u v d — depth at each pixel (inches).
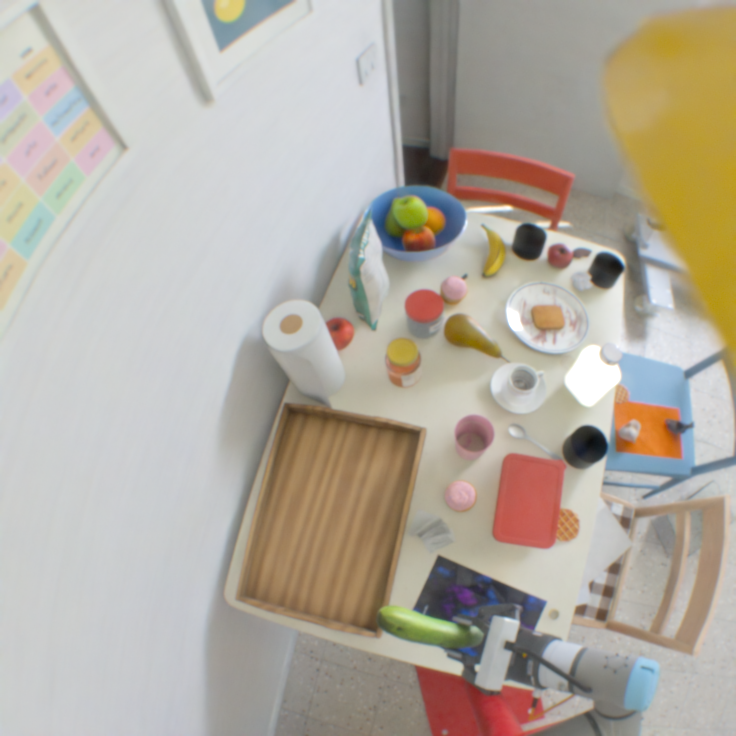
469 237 37.73
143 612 22.35
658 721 55.84
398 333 35.80
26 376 11.17
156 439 20.78
